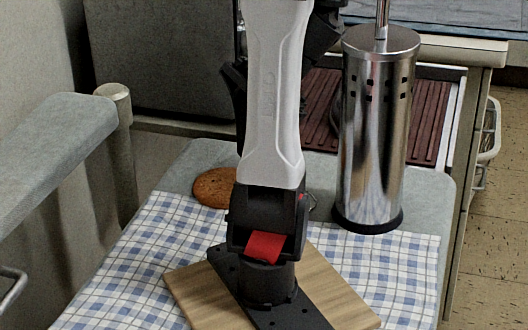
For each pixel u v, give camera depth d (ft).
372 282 2.867
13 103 3.577
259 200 2.522
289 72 2.339
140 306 2.793
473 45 4.828
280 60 2.327
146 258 3.026
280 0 2.256
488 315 6.723
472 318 6.698
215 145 3.754
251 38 2.328
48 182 2.810
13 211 2.631
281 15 2.271
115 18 3.776
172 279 2.858
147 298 2.829
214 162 3.622
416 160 3.697
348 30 2.848
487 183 8.462
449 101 4.231
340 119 2.957
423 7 5.282
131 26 3.772
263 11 2.281
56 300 4.268
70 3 3.941
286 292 2.656
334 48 5.096
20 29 3.543
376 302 2.775
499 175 8.590
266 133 2.421
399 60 2.683
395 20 5.134
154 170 5.375
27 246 3.886
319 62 4.631
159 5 3.656
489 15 5.123
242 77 3.141
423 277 2.879
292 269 2.636
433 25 5.042
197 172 3.552
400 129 2.875
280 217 2.506
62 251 4.251
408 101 2.836
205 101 3.882
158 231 3.172
